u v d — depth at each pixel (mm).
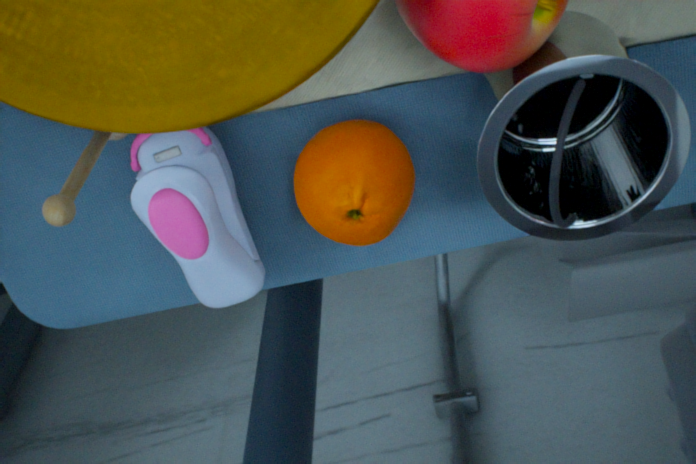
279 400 521
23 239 486
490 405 837
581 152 440
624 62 353
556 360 864
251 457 491
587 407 806
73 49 337
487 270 1009
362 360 935
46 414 993
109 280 500
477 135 451
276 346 562
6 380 993
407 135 451
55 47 337
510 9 340
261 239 485
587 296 703
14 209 476
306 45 334
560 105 440
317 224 430
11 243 488
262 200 472
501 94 386
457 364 871
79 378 1032
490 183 384
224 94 345
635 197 392
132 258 492
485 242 488
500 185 385
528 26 351
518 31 348
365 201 413
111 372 1027
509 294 964
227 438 889
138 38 334
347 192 411
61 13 330
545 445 782
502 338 909
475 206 472
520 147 447
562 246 774
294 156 458
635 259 698
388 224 427
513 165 426
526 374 859
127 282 500
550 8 358
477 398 828
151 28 332
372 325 979
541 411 815
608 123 440
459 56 361
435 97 440
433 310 974
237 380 959
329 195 415
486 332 923
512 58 362
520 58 366
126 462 897
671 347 79
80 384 1023
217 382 965
